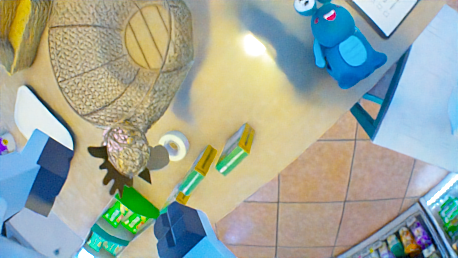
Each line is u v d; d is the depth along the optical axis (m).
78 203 0.632
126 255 0.680
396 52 0.335
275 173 0.460
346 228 1.555
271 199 1.571
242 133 0.390
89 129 0.513
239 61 0.396
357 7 0.322
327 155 1.382
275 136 0.432
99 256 0.647
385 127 0.508
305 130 0.417
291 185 1.503
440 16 0.382
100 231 0.586
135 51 0.423
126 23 0.406
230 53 0.394
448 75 0.424
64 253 1.419
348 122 1.285
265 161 0.454
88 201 0.614
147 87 0.445
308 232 1.625
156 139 0.484
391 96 0.487
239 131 0.421
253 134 0.416
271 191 1.547
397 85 0.469
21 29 0.450
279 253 1.757
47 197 0.055
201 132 0.458
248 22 0.370
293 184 1.498
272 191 1.546
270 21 0.362
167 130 0.471
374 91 1.191
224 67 0.404
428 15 0.296
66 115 0.515
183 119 0.455
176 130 0.467
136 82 0.446
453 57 0.406
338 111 0.393
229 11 0.368
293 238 1.671
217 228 1.766
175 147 0.481
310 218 1.574
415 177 1.311
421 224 1.341
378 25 0.323
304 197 1.519
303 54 0.371
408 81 0.457
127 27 0.408
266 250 1.768
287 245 1.709
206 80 0.419
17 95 0.508
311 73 0.380
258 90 0.408
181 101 0.442
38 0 0.375
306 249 1.694
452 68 0.416
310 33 0.357
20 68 0.448
